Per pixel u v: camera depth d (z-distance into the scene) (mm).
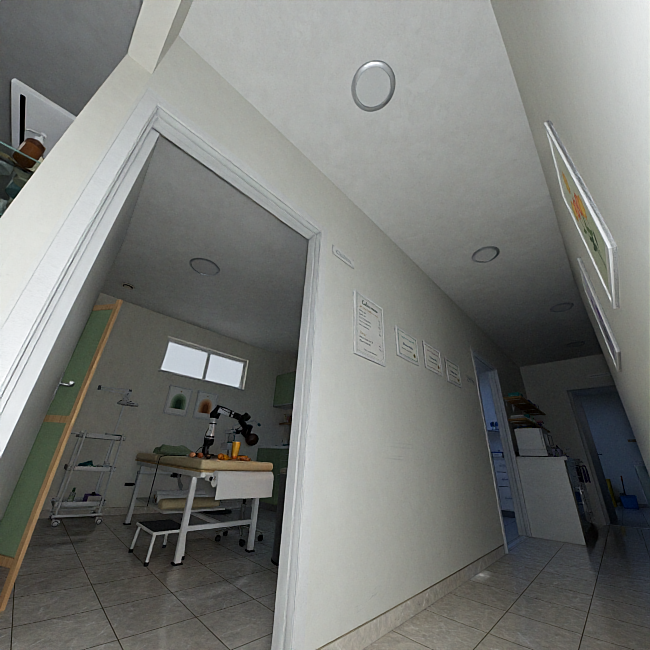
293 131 1753
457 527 2024
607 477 6599
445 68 1423
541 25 624
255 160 1515
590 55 436
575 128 695
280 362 5582
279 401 5069
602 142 543
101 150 949
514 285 3106
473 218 2298
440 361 2589
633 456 6415
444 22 1266
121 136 1001
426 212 2271
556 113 835
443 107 1586
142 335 3936
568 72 576
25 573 1589
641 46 297
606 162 565
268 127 1682
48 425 1595
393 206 2236
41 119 1100
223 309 3975
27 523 1352
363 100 1572
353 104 1600
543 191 2032
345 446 1419
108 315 1879
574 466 3641
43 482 1432
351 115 1653
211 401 4376
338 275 1790
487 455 2877
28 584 1468
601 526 3912
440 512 1908
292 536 1112
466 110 1592
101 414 3372
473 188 2048
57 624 1160
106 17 1552
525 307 3515
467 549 2045
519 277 2971
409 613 1411
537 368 5351
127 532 2571
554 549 2723
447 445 2262
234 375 4897
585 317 3660
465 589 1770
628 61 335
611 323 1344
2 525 1388
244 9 1261
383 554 1404
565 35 506
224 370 4789
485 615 1456
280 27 1313
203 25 1316
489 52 1352
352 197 2179
